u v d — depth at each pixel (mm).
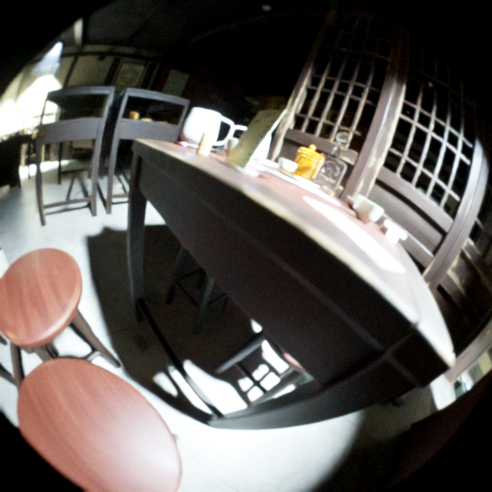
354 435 409
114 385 173
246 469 286
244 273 179
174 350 660
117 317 666
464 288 291
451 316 338
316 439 417
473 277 250
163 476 76
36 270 232
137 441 114
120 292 778
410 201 465
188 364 630
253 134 211
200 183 171
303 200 200
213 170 166
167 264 1075
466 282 284
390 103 358
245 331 868
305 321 140
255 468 293
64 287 253
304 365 146
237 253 181
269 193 154
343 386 104
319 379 135
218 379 615
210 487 190
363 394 90
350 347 112
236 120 4963
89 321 576
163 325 739
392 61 208
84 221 1079
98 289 727
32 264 233
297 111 710
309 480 219
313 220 130
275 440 416
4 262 320
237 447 372
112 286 783
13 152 587
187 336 740
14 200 785
